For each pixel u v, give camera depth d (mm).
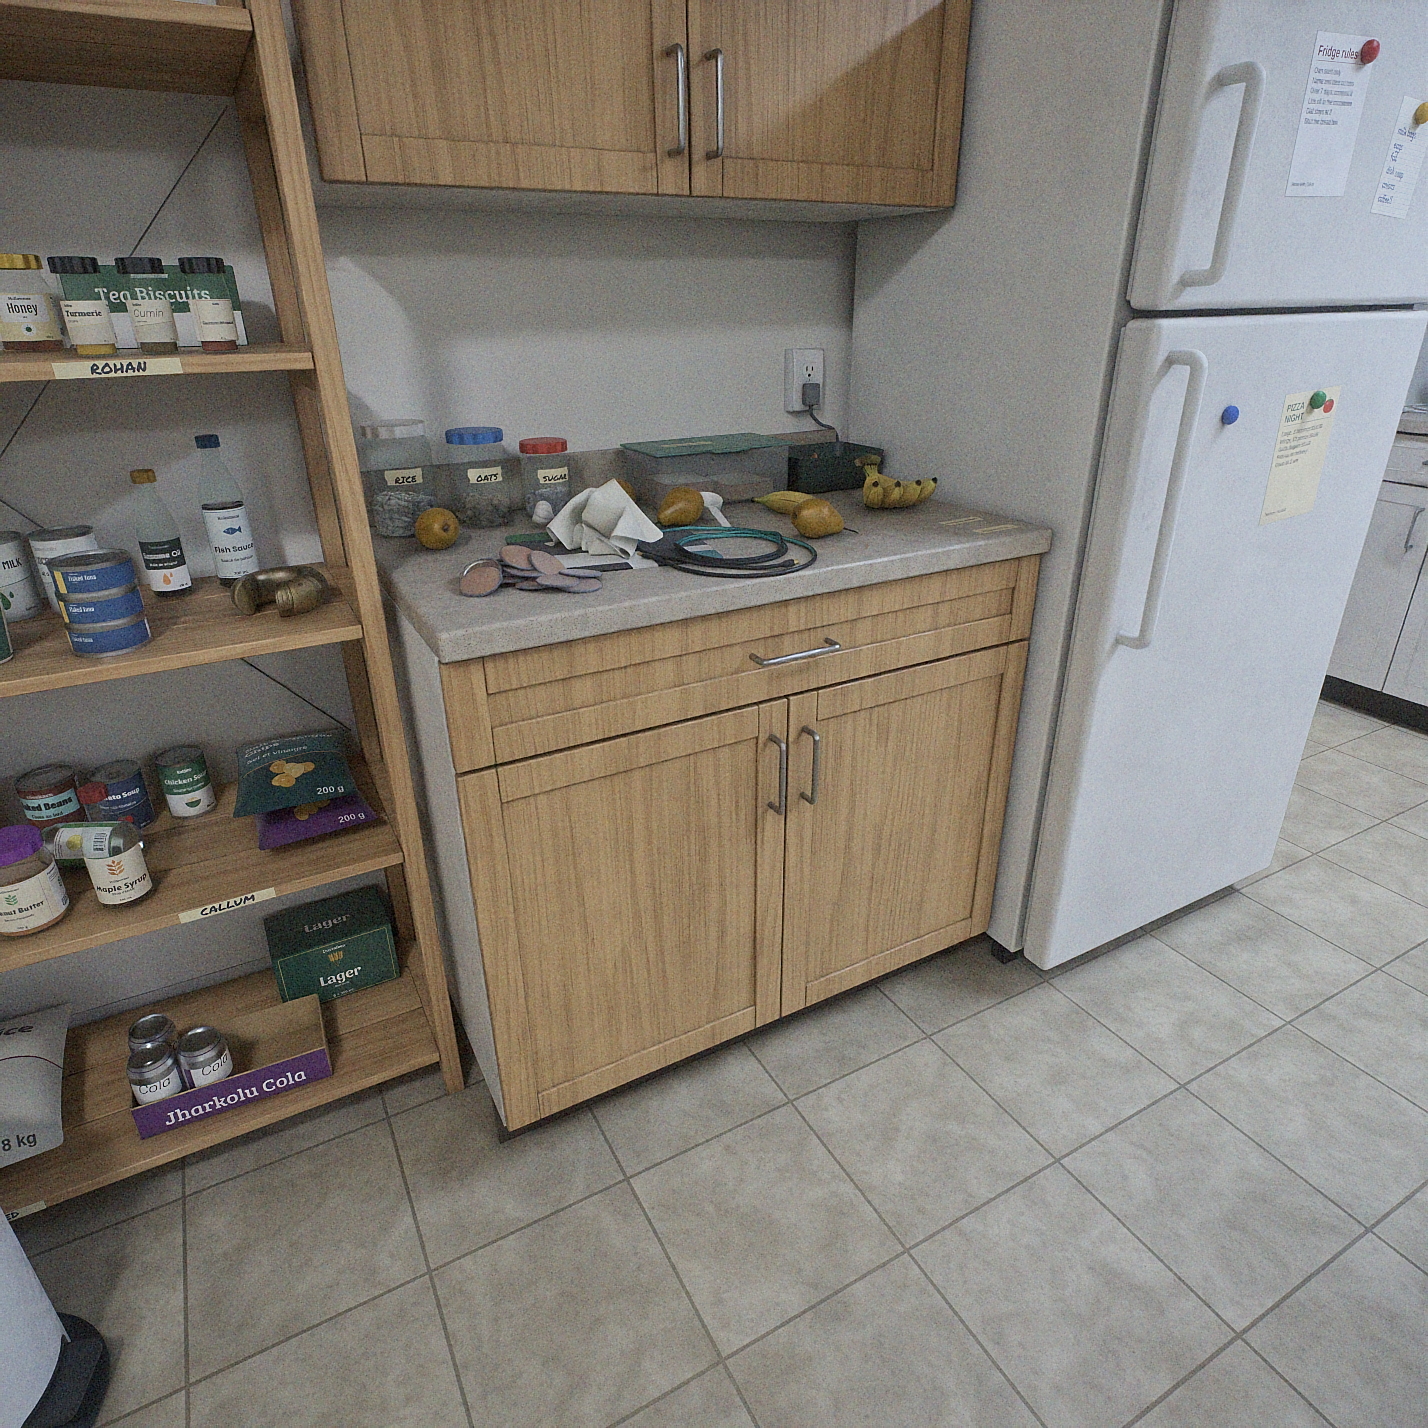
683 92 1189
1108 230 1282
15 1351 1041
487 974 1248
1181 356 1258
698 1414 1118
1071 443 1412
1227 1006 1744
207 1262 1302
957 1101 1546
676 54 1172
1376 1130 1483
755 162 1304
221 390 1373
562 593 1163
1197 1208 1361
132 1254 1314
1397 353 1543
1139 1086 1571
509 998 1281
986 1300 1240
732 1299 1245
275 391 1408
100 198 1228
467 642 1046
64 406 1289
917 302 1638
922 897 1665
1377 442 1612
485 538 1436
